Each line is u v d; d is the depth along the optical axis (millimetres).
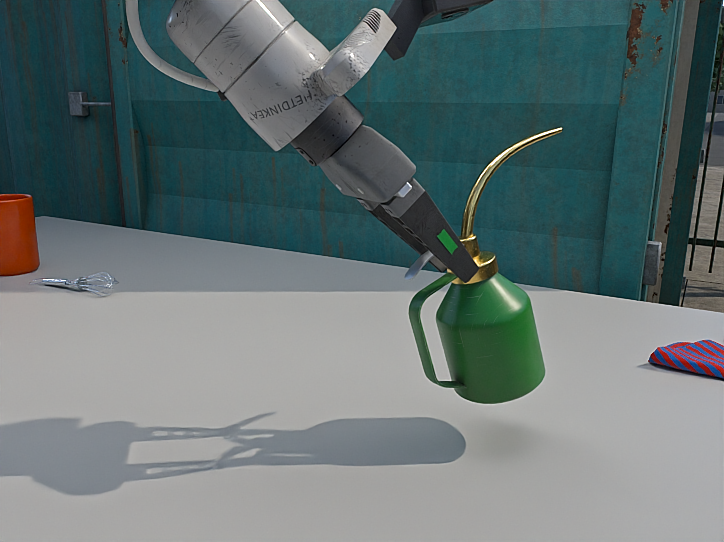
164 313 857
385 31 406
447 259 460
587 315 862
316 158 436
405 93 1094
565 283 1039
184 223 1442
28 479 480
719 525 433
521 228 1075
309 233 1280
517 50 986
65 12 1564
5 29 1691
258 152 1313
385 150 412
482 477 487
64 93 1678
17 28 1676
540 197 1048
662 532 426
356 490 469
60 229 1407
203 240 1307
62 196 1783
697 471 497
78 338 765
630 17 898
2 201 997
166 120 1398
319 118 419
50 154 1760
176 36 398
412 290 970
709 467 503
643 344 759
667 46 883
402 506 451
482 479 484
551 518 439
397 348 741
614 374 674
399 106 1107
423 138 1114
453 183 1118
